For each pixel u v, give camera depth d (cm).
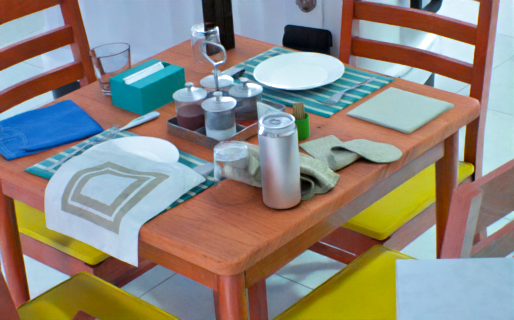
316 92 248.5
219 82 236.4
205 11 265.1
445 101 241.1
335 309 231.1
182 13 334.2
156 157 225.2
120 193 212.0
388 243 258.5
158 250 211.6
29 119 244.3
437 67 282.5
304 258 333.5
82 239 216.2
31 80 285.2
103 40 352.9
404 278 166.6
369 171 217.1
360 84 249.1
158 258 212.6
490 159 377.4
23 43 282.5
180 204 211.1
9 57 280.5
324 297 235.3
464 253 182.9
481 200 181.5
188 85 231.6
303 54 261.6
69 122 242.0
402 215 261.6
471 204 177.0
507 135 391.2
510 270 166.6
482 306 159.5
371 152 221.9
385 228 257.4
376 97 243.6
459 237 180.7
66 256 262.3
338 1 307.4
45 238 263.6
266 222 203.6
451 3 501.1
